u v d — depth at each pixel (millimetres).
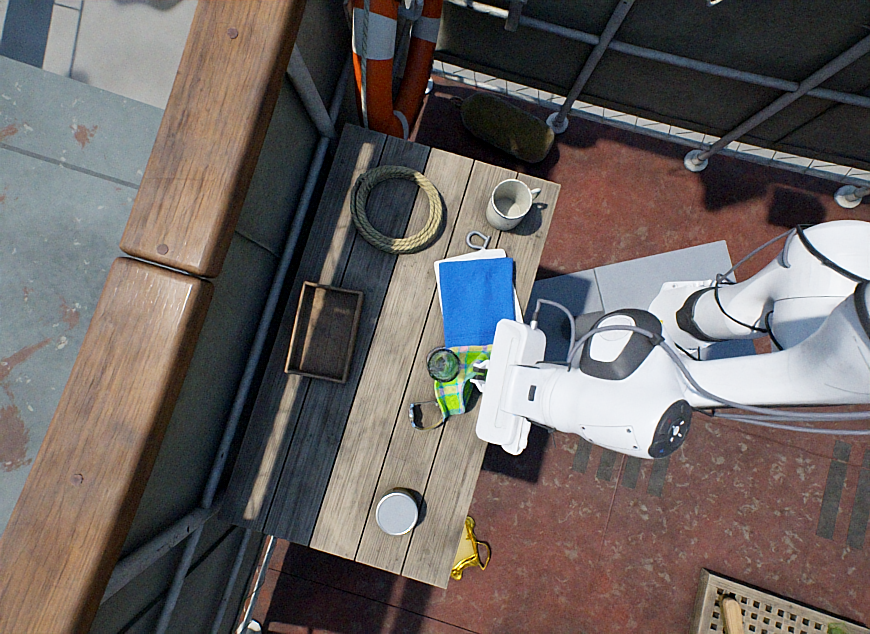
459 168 823
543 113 1638
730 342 912
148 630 794
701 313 756
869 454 1558
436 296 807
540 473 1551
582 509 1543
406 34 1197
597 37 1195
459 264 780
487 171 823
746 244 1607
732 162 1626
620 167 1625
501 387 570
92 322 464
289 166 778
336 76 863
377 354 800
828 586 1530
